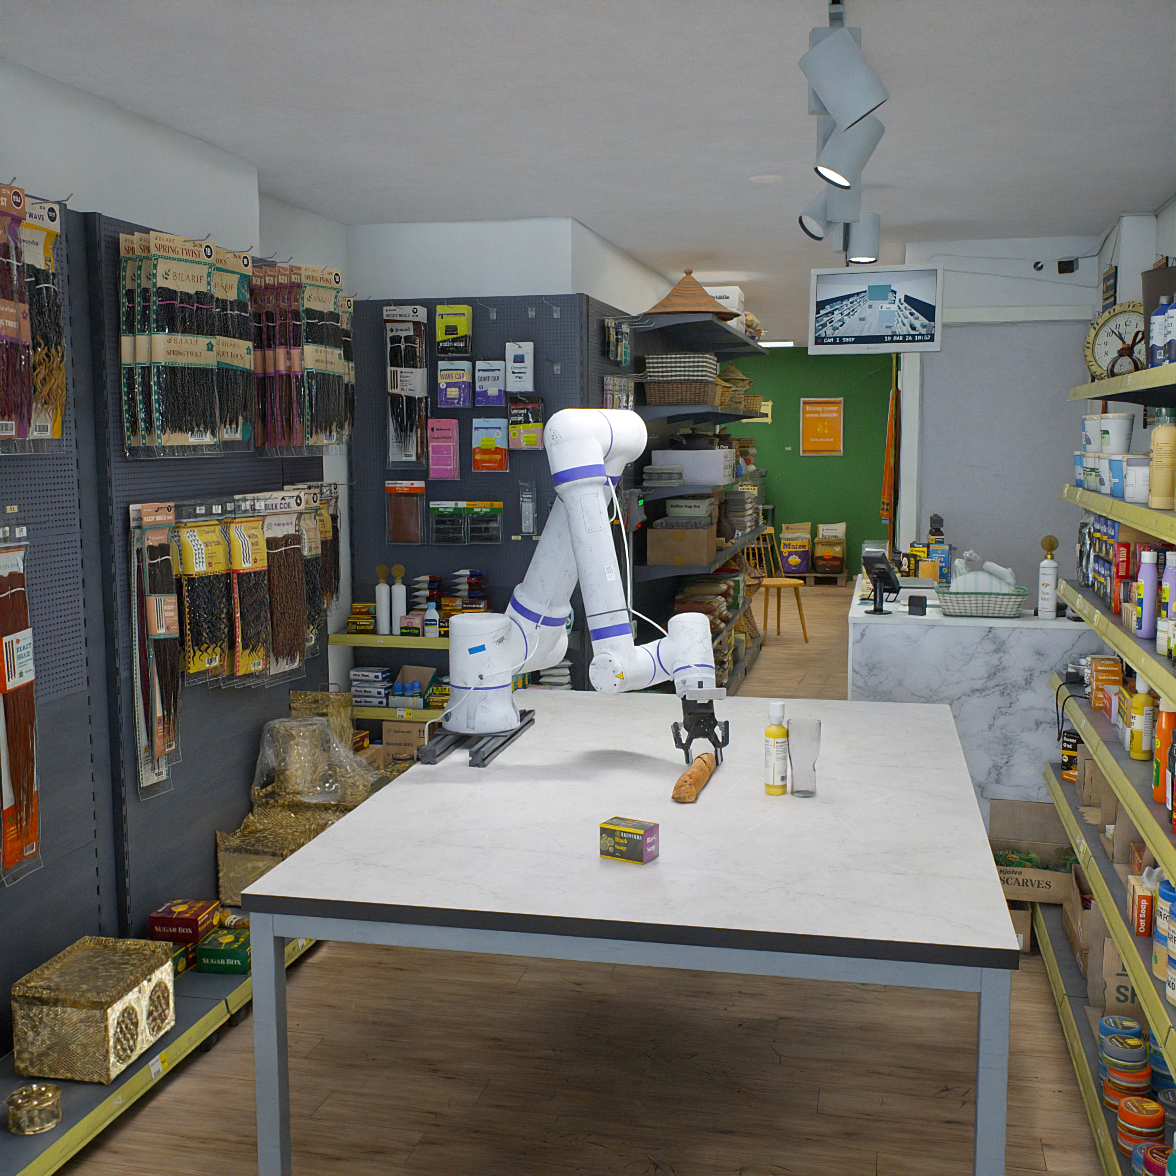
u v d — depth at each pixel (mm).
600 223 5643
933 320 5626
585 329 5448
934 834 2646
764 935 2139
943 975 2097
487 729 3343
